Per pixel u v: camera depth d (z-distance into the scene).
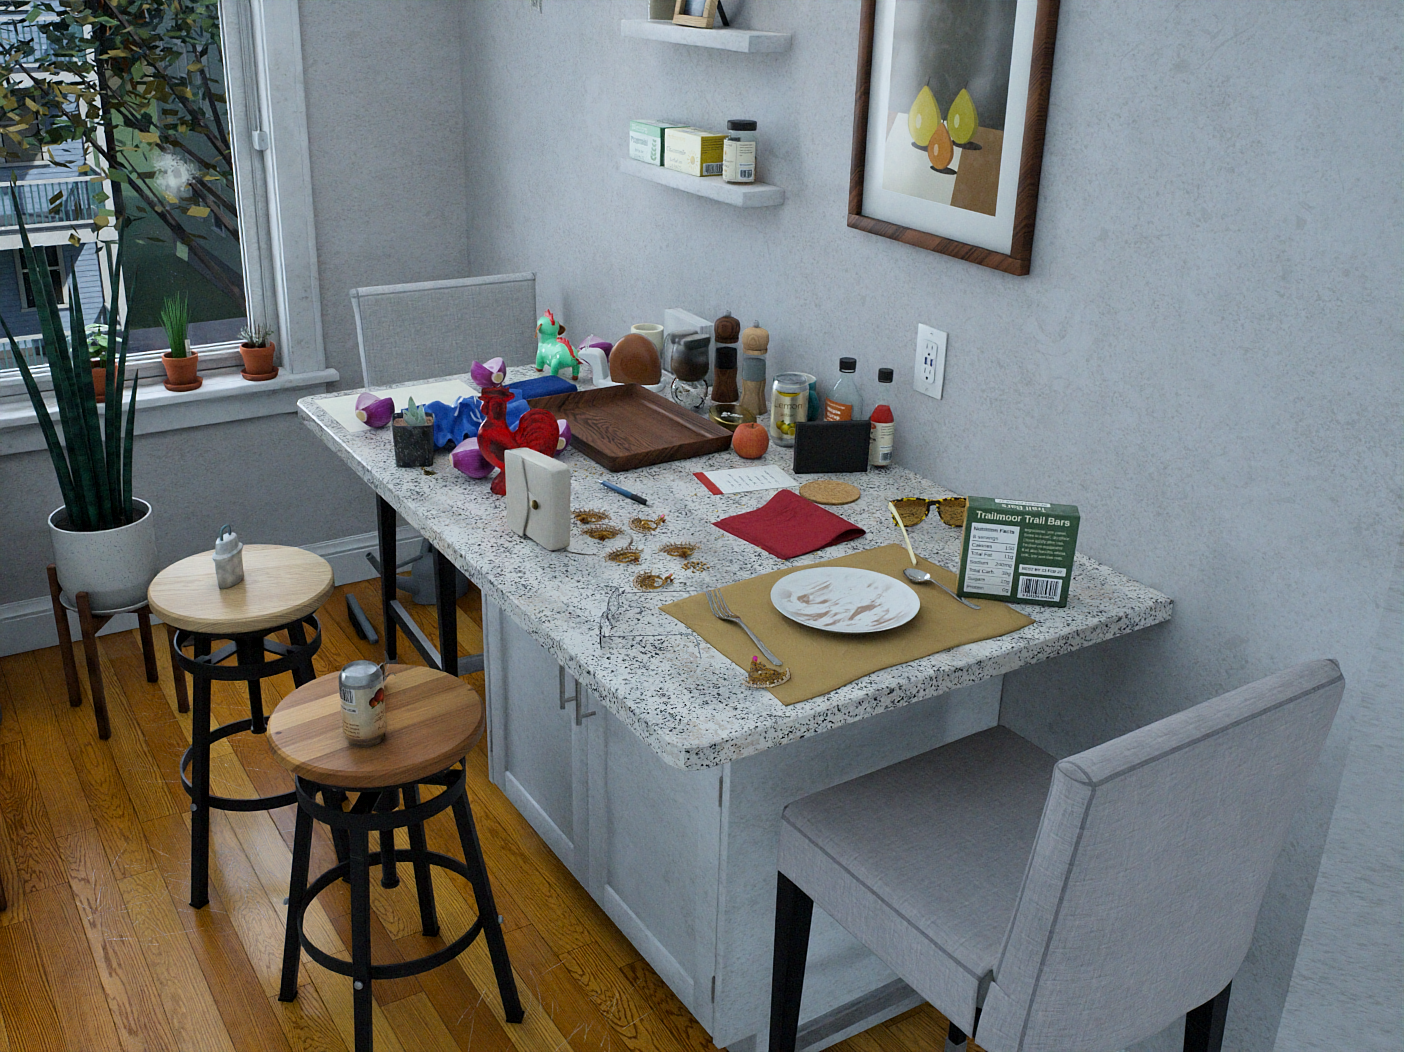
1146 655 2.007
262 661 2.670
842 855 1.807
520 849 2.873
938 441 2.313
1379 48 1.535
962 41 2.073
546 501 2.001
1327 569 1.721
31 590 3.556
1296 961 1.873
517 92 3.420
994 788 1.952
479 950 2.582
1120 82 1.853
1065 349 2.031
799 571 1.935
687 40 2.564
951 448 2.288
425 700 2.247
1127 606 1.911
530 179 3.448
